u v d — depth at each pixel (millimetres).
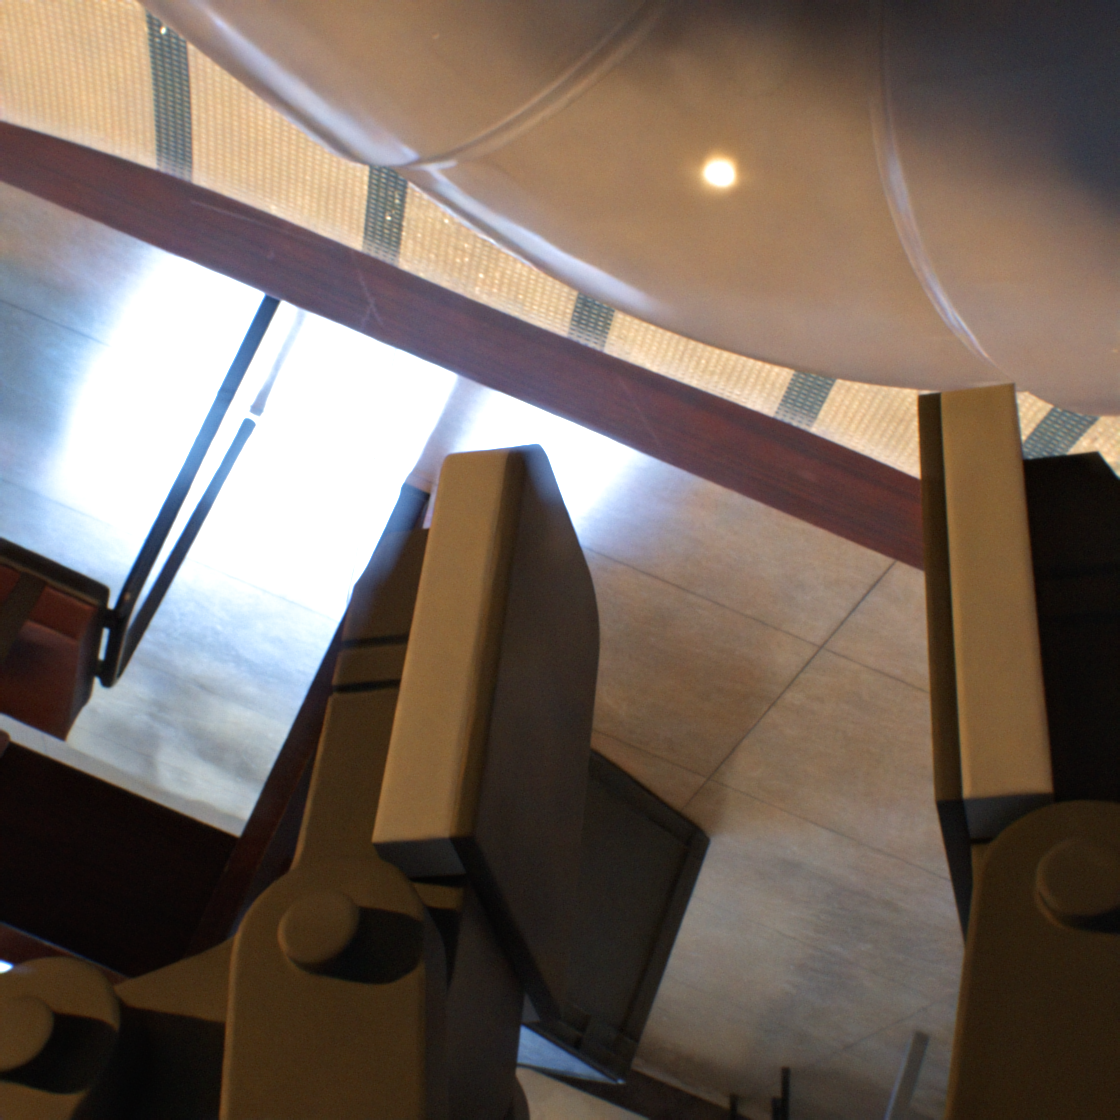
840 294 204
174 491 1975
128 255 2257
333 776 134
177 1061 121
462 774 126
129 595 1964
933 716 120
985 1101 101
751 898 3470
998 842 111
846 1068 4250
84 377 2593
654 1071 4976
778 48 197
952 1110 101
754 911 3528
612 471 2281
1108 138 169
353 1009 115
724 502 2247
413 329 378
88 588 1942
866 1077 4254
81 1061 117
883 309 202
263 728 3658
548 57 189
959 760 117
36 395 2702
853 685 2547
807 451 364
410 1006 114
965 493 131
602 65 193
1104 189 172
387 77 191
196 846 2660
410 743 129
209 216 370
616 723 2974
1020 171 177
